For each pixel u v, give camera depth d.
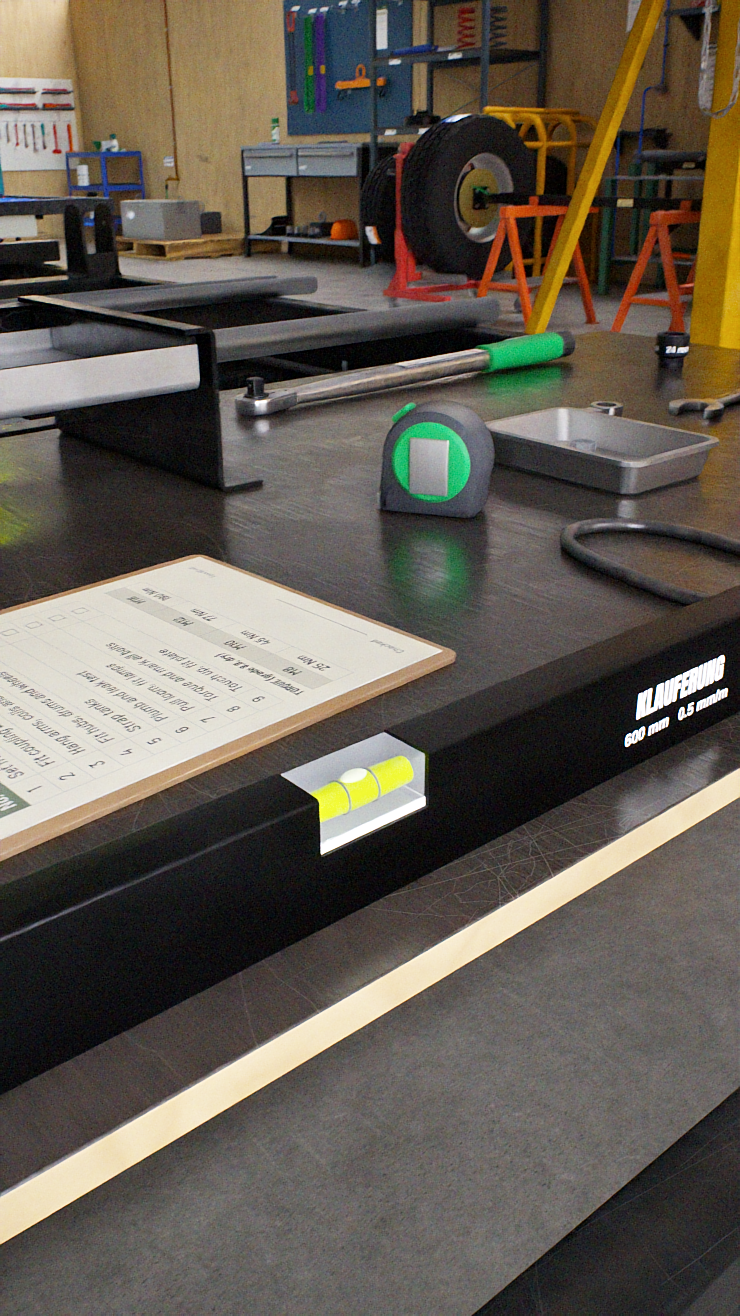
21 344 0.973
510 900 0.403
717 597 0.526
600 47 7.287
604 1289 0.418
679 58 6.892
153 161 11.580
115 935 0.328
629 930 1.301
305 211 9.974
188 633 0.614
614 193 6.796
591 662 0.461
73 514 0.829
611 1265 0.427
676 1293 0.416
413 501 0.813
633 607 0.655
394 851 0.399
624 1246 0.435
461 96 8.278
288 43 9.518
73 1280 0.901
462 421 0.782
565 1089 1.081
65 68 12.157
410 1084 1.090
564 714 0.440
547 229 7.578
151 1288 0.894
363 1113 1.057
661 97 7.058
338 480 0.907
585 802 0.462
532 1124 1.043
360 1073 1.104
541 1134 1.032
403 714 0.534
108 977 0.331
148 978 0.342
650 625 0.496
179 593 0.669
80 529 0.796
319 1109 1.063
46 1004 0.320
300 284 2.171
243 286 2.094
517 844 0.434
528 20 7.650
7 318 0.998
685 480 0.900
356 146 8.519
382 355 1.917
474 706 0.426
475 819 0.424
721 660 0.505
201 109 10.720
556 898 0.421
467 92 8.225
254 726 0.515
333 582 0.696
